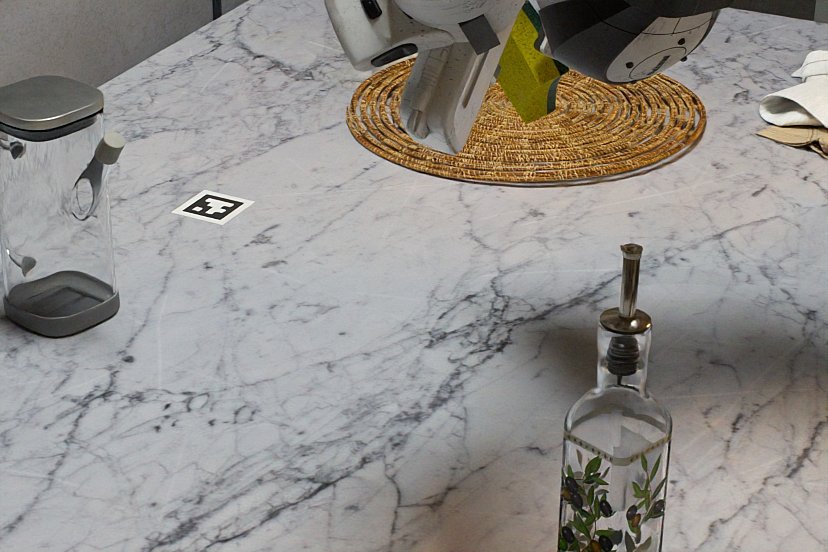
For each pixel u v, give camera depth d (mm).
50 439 1361
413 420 1388
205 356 1472
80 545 1242
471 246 1652
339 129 1891
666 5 955
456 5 1073
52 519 1269
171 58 2073
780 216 1711
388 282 1588
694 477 1320
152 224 1689
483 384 1436
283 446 1355
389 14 1123
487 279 1594
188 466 1330
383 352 1480
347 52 1140
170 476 1318
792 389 1431
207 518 1272
